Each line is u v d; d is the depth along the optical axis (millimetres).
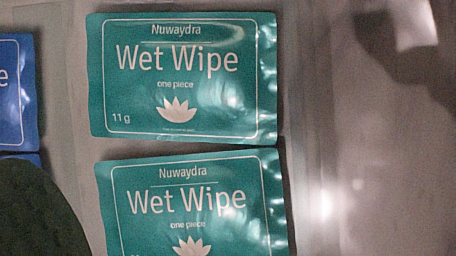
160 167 291
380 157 277
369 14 268
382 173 278
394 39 267
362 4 268
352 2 269
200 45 275
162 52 279
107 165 297
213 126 282
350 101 276
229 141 282
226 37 273
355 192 282
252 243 285
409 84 269
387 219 280
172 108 282
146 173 292
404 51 267
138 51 282
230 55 273
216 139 283
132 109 287
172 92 281
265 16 269
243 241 285
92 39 289
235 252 288
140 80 283
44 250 100
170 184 289
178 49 277
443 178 272
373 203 281
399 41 267
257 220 283
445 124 268
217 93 277
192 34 276
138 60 282
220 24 274
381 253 283
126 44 283
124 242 300
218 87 276
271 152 278
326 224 287
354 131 278
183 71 278
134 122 290
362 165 279
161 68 280
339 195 284
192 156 287
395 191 278
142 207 293
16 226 95
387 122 274
